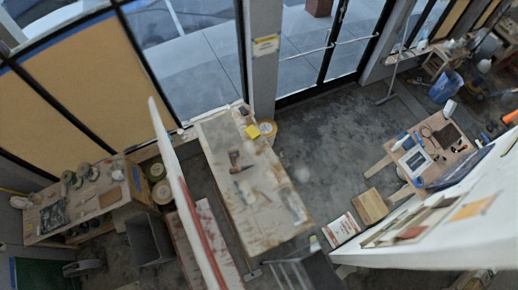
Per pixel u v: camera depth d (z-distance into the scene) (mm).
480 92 3464
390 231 1502
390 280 2232
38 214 1775
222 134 2093
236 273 2133
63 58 1294
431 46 3612
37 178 1931
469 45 4081
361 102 3472
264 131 2796
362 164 2958
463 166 1801
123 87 1808
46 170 2054
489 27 3856
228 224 2614
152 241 2391
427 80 3775
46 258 1867
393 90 3611
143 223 2262
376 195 2516
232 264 2177
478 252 580
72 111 1698
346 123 3277
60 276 1935
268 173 2007
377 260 1351
